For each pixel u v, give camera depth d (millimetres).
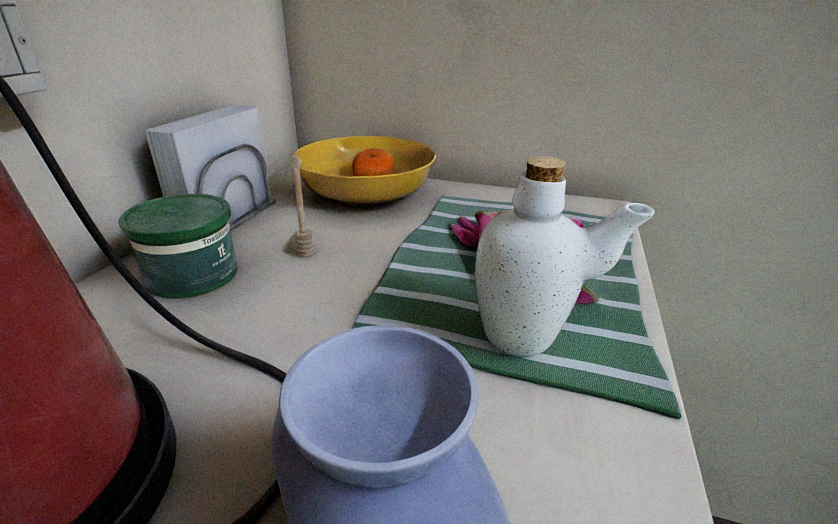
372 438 167
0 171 193
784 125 578
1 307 180
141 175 511
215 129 517
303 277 468
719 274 690
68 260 447
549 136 671
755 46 550
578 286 322
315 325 398
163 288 426
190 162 490
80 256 458
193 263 420
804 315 680
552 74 631
